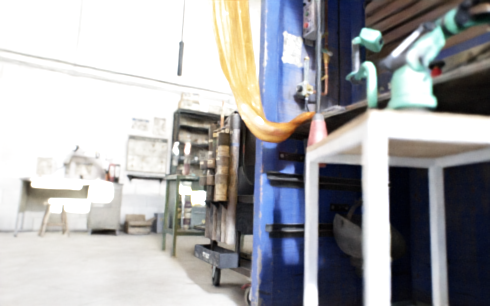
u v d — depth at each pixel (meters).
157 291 1.967
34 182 4.306
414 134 0.614
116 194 4.769
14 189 4.771
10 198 4.737
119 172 5.177
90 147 4.805
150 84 5.866
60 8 5.291
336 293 1.617
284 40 1.617
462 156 0.928
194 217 5.328
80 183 4.588
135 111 5.697
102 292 1.899
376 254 0.577
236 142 1.860
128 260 2.910
